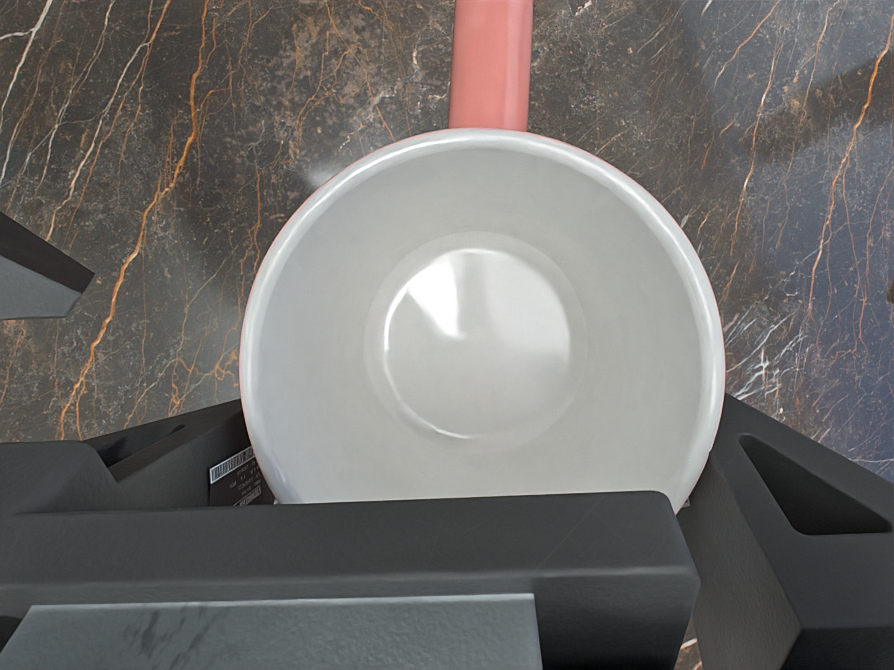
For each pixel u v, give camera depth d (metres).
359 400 0.130
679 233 0.078
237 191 0.254
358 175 0.080
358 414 0.125
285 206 0.256
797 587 0.060
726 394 0.089
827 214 0.288
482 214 0.123
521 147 0.079
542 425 0.146
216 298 0.253
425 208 0.110
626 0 0.275
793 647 0.059
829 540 0.065
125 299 0.248
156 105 0.250
